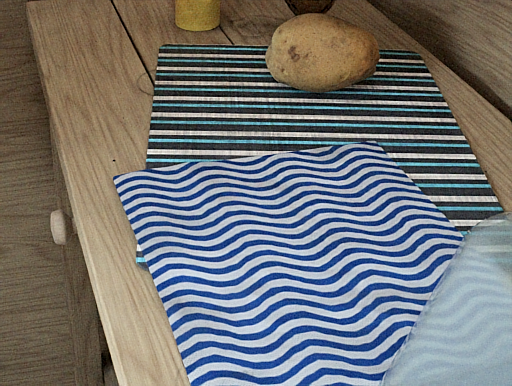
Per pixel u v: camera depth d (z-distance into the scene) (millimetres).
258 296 589
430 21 1050
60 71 895
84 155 747
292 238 648
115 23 1018
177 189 699
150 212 669
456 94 893
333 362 538
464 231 669
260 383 519
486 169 760
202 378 520
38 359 1447
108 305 577
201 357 536
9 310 1374
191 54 939
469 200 709
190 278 603
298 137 788
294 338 556
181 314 568
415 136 801
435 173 744
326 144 779
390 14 1152
